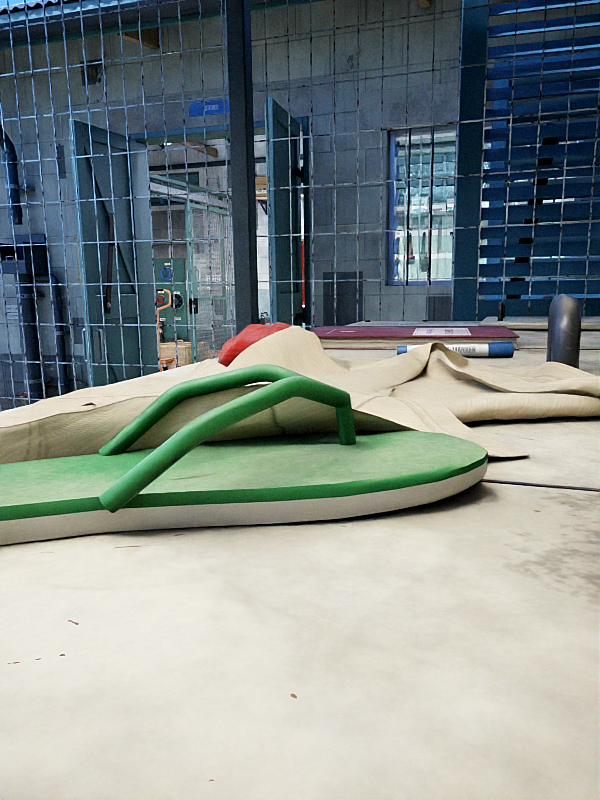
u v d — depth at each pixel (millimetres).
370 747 131
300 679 153
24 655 166
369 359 760
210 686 151
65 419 307
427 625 176
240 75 1650
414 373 590
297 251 3802
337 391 285
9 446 306
